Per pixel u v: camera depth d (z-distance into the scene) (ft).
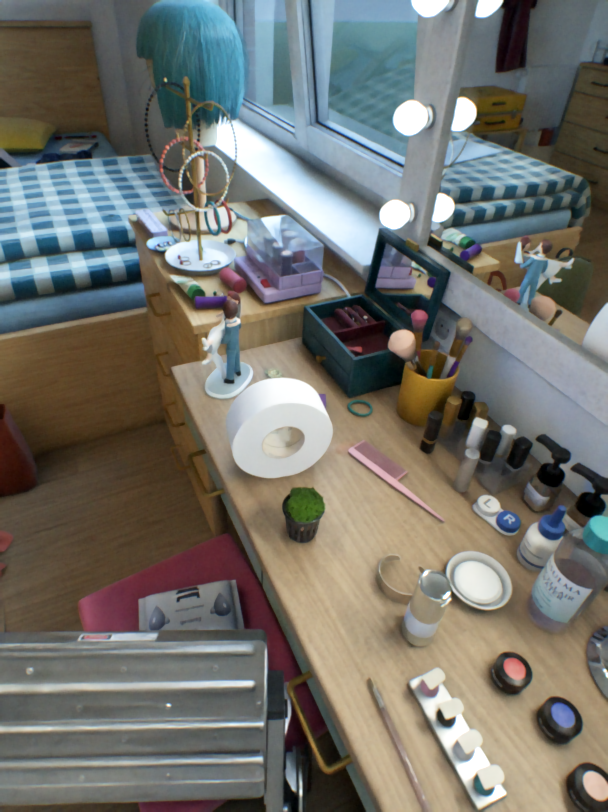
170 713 2.358
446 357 2.784
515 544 2.280
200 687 2.337
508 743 1.694
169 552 5.000
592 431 2.378
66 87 9.150
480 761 1.633
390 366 2.979
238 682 2.355
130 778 2.379
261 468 2.442
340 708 1.754
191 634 2.288
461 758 1.631
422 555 2.220
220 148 5.343
